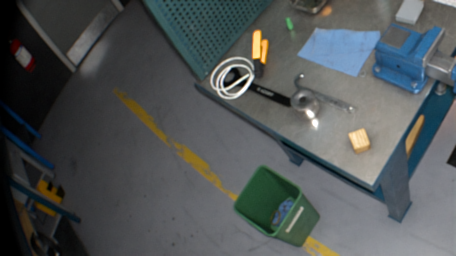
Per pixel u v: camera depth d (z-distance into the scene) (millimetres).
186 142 2080
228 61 1187
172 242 1767
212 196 1900
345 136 1020
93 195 1921
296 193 1657
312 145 1013
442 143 1977
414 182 1883
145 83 2357
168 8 887
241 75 1152
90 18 2549
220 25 1150
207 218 1837
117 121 2211
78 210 1862
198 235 1788
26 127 1998
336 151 1000
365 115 1048
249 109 1084
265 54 1169
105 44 2679
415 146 1689
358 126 1032
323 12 1260
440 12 1223
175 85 2313
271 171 1533
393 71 1092
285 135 1033
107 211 1861
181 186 1936
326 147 1007
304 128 1040
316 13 1260
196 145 2065
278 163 1978
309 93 1028
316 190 1893
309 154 1028
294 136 1030
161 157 2039
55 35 2183
